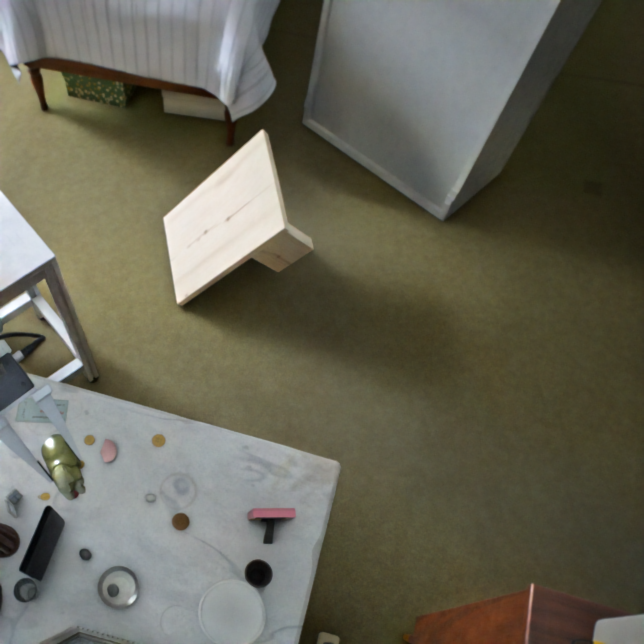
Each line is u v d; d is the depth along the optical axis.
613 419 1.816
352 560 1.717
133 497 0.988
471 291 2.022
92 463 1.016
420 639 1.381
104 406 1.055
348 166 2.268
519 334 1.947
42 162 2.395
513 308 1.985
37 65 2.295
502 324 1.966
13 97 2.550
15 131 2.473
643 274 1.996
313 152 2.307
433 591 1.668
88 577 0.944
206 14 1.878
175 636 0.901
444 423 1.852
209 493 0.981
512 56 1.612
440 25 1.709
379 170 2.216
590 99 2.302
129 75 2.200
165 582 0.932
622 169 2.165
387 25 1.836
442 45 1.742
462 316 1.988
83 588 0.938
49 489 1.005
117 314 2.095
